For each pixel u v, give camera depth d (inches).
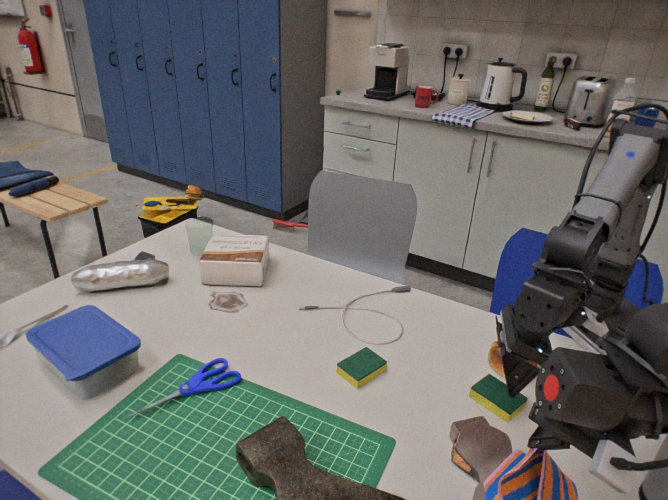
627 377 17.70
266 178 124.95
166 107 135.23
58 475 27.12
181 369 35.16
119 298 43.18
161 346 37.53
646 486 26.76
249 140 123.19
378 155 100.76
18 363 35.23
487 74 94.97
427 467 28.63
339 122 102.84
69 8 171.70
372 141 100.29
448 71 108.95
